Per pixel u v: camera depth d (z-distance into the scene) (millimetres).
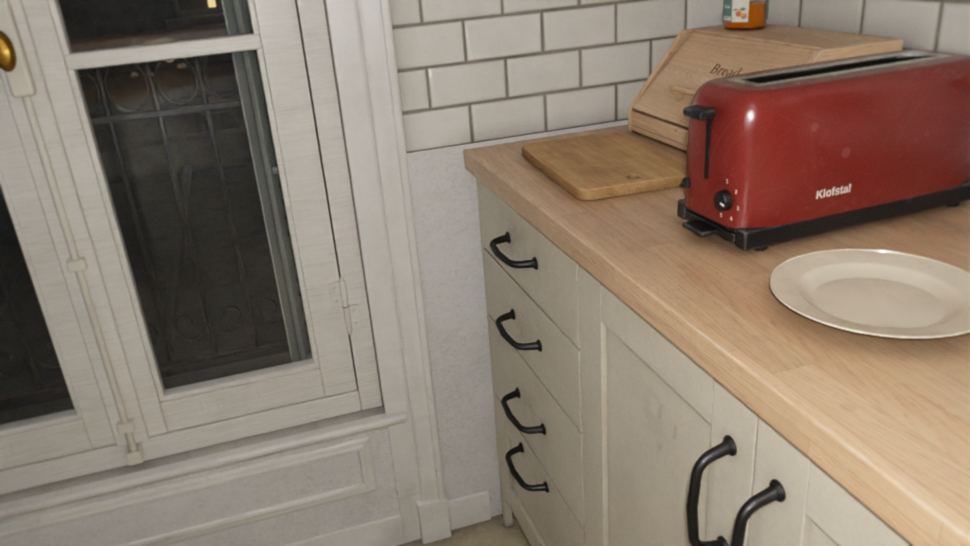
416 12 1366
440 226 1528
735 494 775
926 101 910
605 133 1407
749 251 912
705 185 933
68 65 1267
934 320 719
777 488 695
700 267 881
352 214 1497
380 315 1551
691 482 768
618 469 1082
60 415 1487
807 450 617
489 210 1428
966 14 1092
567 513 1318
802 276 804
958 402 610
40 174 1293
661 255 921
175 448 1561
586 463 1180
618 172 1180
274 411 1598
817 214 911
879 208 944
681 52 1429
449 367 1652
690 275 864
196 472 1551
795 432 628
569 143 1361
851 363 673
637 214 1057
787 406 632
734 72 1273
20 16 1205
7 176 1294
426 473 1714
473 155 1405
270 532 1665
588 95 1521
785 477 688
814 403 623
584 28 1469
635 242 965
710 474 817
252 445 1574
